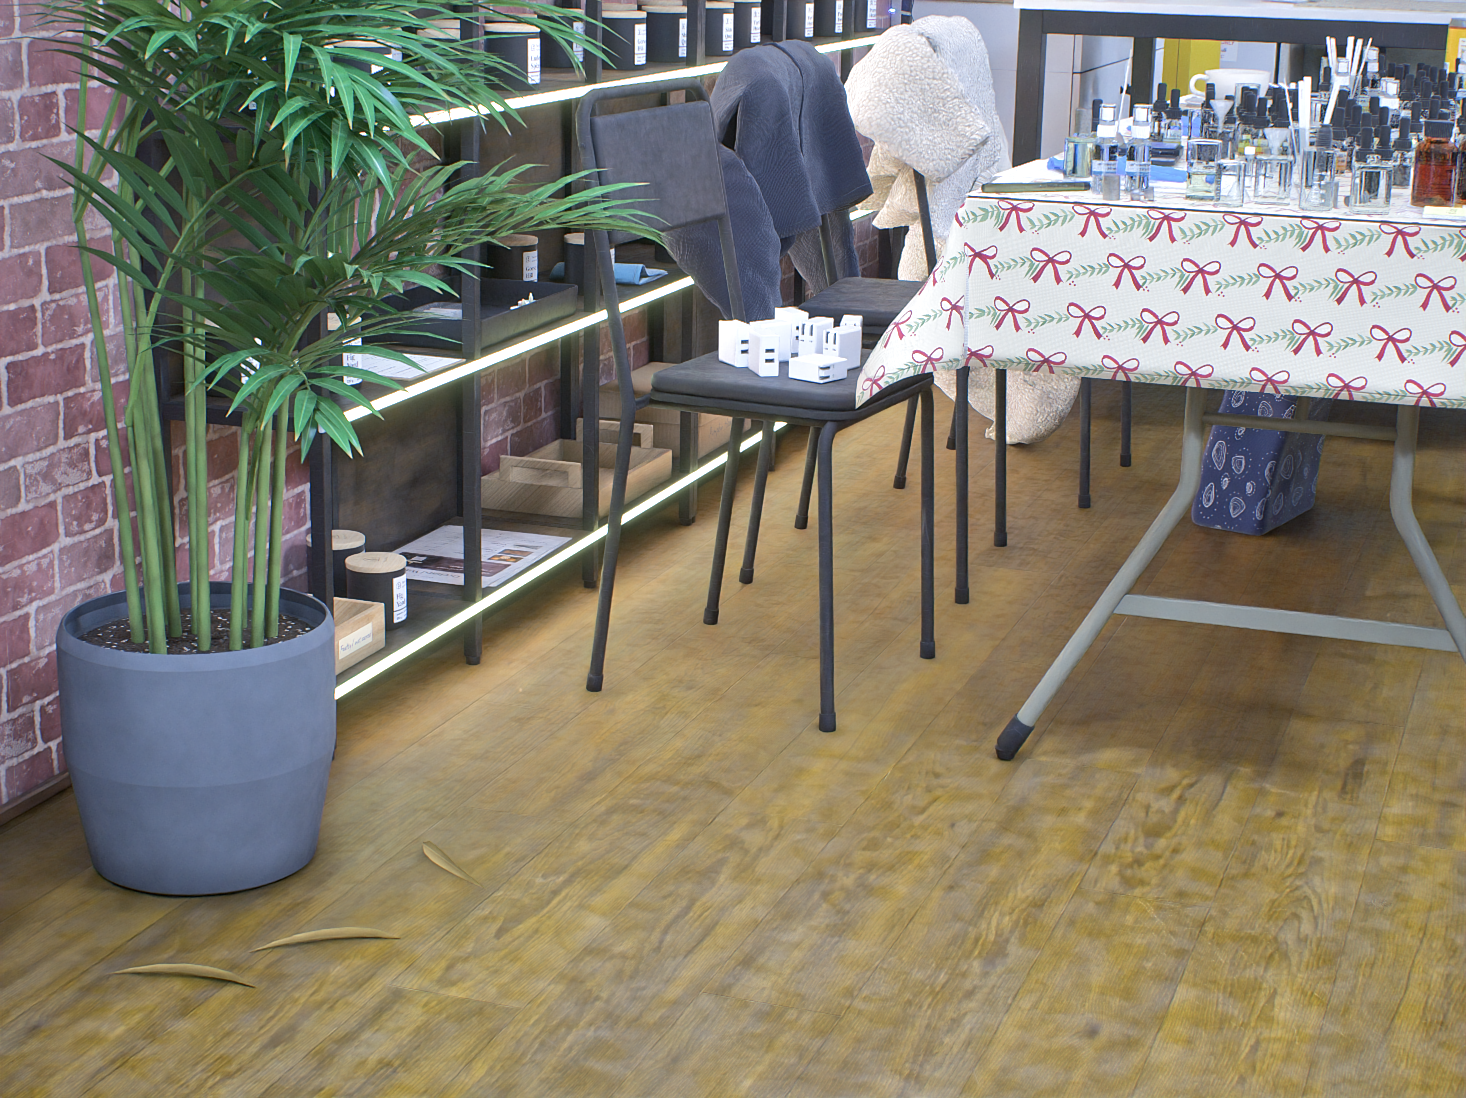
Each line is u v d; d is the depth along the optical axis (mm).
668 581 3993
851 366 3377
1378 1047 2425
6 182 2810
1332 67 3962
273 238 3344
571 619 3775
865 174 4084
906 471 4784
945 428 5174
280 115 2147
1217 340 2837
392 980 2525
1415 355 2769
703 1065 2358
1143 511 4514
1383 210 2831
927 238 4511
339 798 3021
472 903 2719
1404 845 2945
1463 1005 2521
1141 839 2946
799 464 4823
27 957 2560
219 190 2451
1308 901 2774
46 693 2990
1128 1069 2368
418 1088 2301
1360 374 2792
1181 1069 2370
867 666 3579
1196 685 3525
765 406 3255
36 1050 2358
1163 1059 2390
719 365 3388
